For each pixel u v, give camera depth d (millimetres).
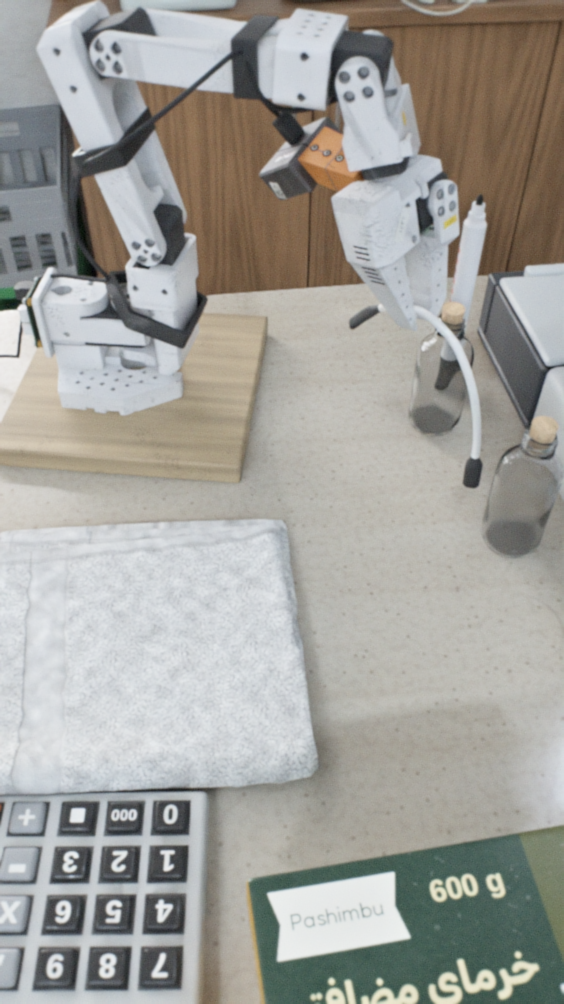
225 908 388
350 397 641
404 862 315
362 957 292
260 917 302
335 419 624
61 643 473
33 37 1698
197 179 1623
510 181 1706
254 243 1742
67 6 1444
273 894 308
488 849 318
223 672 459
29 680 457
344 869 314
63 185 1618
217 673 458
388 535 545
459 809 420
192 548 520
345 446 604
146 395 599
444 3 1439
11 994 347
